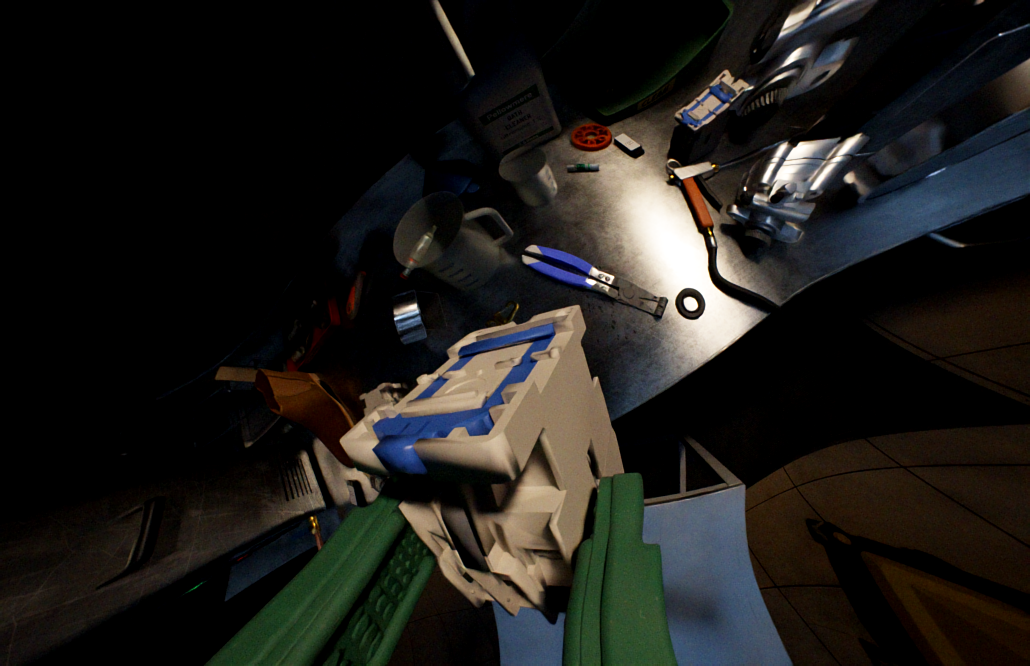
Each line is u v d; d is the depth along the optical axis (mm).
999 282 909
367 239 576
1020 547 861
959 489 879
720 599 367
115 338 519
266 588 1864
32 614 358
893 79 310
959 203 311
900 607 799
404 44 330
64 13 312
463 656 1326
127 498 396
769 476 998
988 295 908
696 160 398
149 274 440
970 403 885
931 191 316
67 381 580
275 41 311
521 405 51
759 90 337
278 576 1848
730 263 375
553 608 73
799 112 360
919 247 950
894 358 922
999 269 912
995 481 871
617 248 429
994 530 868
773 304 335
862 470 918
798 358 1005
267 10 313
